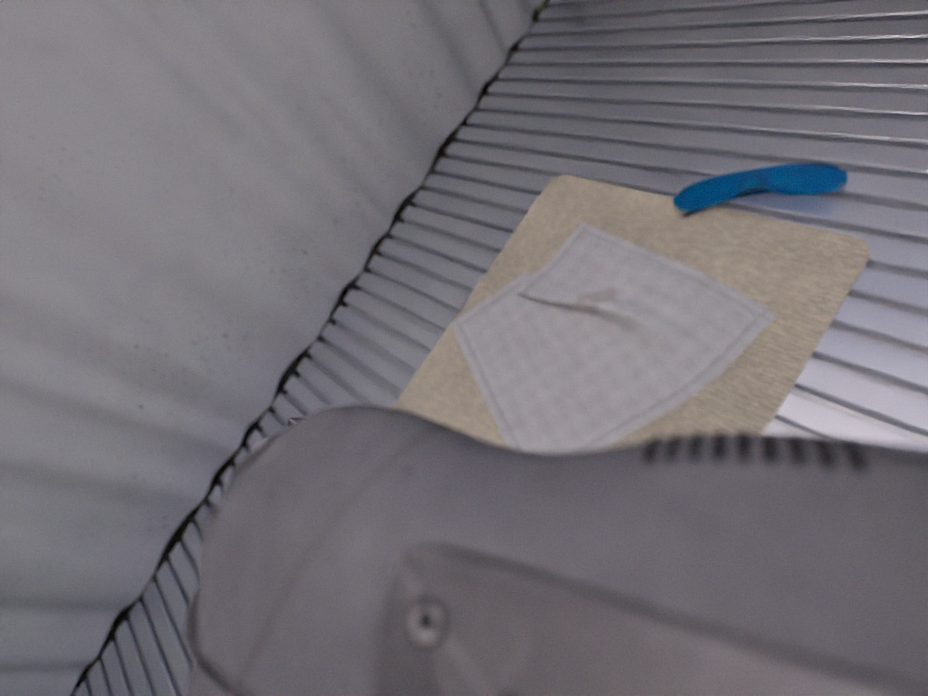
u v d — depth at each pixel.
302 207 0.680
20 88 0.451
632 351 0.496
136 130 0.529
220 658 0.054
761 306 0.452
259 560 0.051
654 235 0.542
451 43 0.762
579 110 0.690
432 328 0.669
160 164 0.554
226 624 0.054
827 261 0.441
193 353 0.651
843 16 0.544
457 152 0.790
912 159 0.444
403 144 0.756
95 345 0.570
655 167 0.588
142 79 0.510
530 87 0.768
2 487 0.566
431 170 0.887
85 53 0.475
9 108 0.450
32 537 0.600
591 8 0.777
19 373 0.530
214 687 0.054
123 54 0.492
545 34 0.817
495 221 0.679
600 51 0.722
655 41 0.674
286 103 0.623
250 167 0.614
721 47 0.611
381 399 0.643
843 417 0.388
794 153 0.503
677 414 0.450
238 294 0.660
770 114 0.536
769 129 0.530
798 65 0.553
